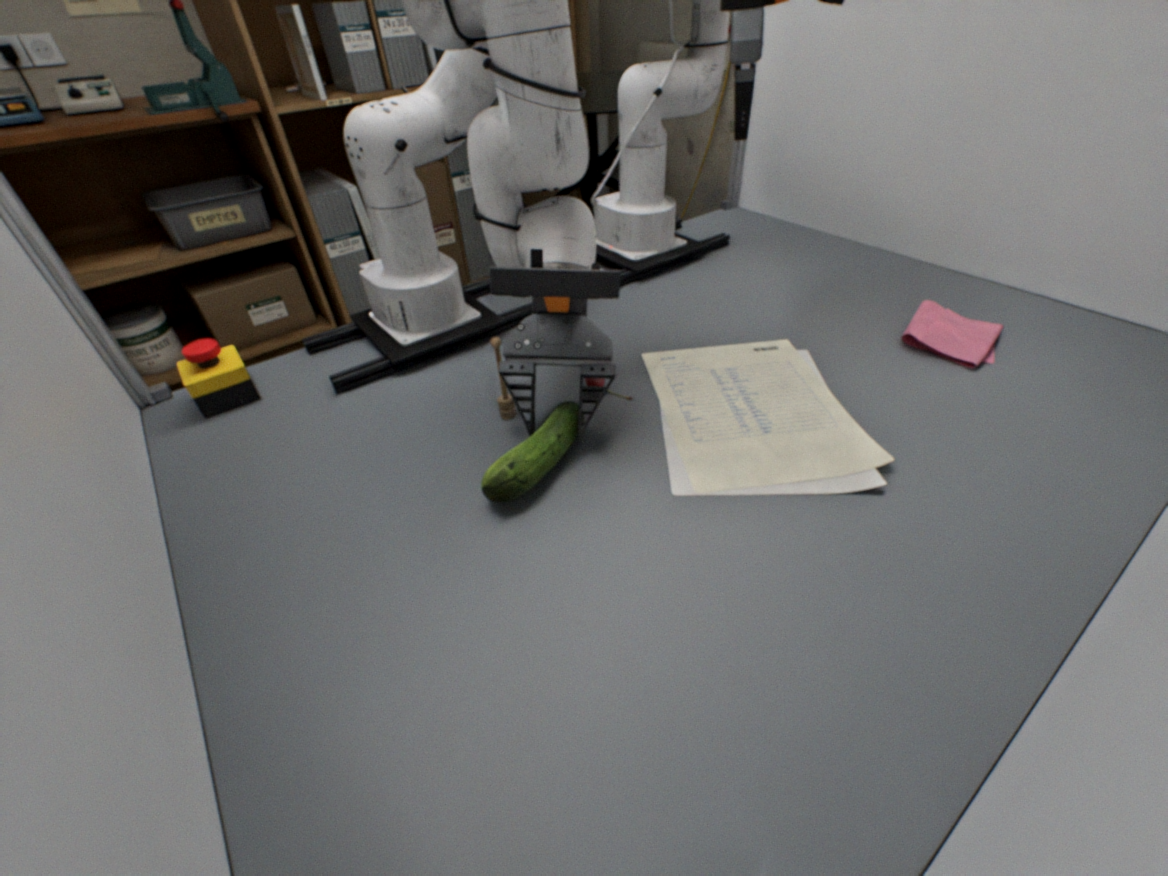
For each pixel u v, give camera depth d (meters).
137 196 2.037
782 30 1.003
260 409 0.704
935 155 0.894
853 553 0.495
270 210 2.187
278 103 1.791
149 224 2.097
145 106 1.718
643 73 0.829
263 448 0.643
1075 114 0.743
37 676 0.252
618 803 0.352
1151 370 0.694
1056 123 0.762
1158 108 0.682
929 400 0.664
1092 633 0.393
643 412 0.668
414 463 0.612
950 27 0.810
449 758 0.376
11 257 0.523
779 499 0.549
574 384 0.720
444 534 0.531
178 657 0.422
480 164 0.548
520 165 0.539
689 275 0.969
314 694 0.414
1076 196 0.777
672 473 0.583
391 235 0.708
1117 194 0.743
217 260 2.293
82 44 1.791
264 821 0.352
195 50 1.582
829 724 0.384
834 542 0.505
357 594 0.482
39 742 0.232
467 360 0.777
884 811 0.343
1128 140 0.714
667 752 0.374
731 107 2.254
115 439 0.549
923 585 0.467
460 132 0.718
